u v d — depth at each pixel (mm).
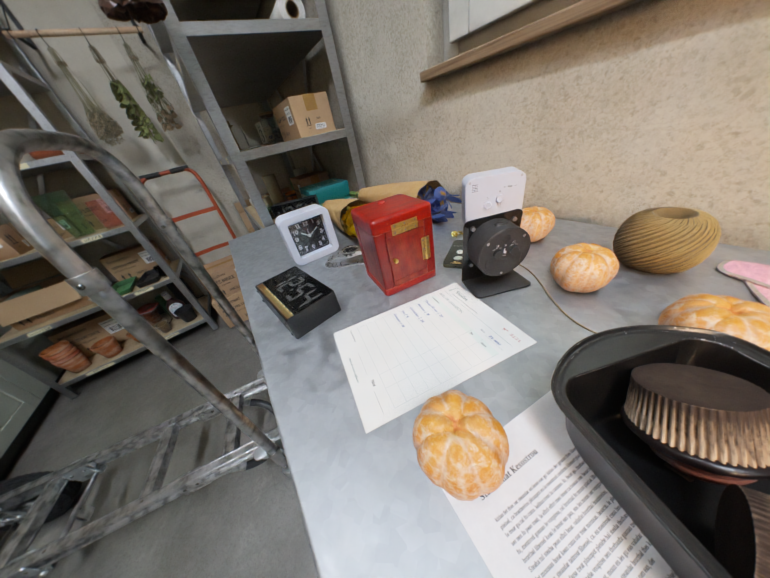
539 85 439
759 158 297
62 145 434
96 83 1414
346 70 862
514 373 240
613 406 187
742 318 184
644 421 154
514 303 320
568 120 428
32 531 742
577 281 290
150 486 768
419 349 288
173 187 1773
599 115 394
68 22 1290
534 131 478
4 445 1201
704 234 265
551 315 291
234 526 854
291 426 240
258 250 697
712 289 277
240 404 973
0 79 1094
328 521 175
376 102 811
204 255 2045
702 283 286
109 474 1099
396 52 657
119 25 1381
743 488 120
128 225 1393
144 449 1167
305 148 1541
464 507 167
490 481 143
